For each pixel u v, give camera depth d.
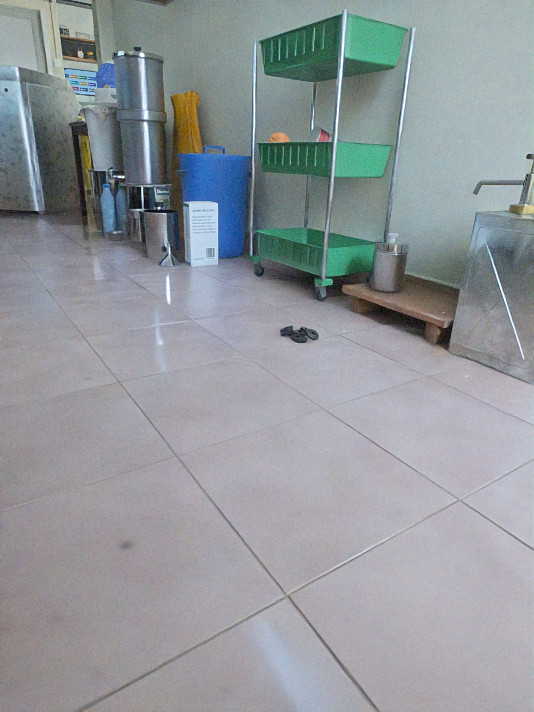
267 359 1.127
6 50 5.536
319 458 0.758
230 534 0.599
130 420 0.847
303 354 1.164
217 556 0.565
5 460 0.726
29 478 0.688
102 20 3.434
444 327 1.205
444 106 1.381
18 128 3.247
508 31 1.195
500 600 0.521
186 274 1.914
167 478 0.698
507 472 0.741
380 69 1.468
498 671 0.447
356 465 0.744
